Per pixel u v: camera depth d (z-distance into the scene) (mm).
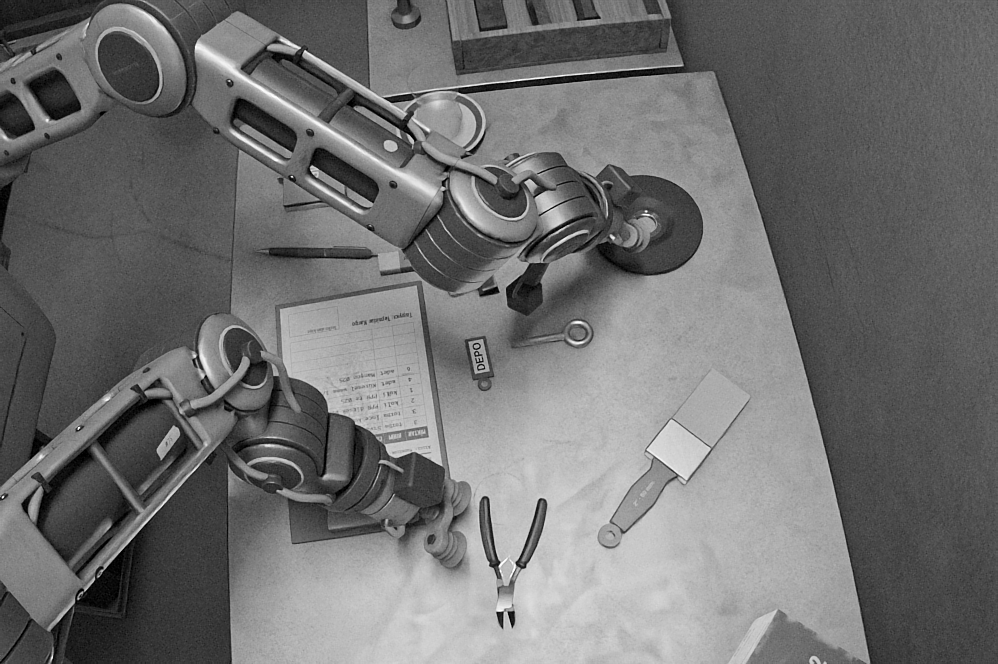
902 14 534
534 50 1116
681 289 874
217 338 527
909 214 580
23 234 1991
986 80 448
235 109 553
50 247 1967
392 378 843
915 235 575
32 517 385
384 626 744
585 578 755
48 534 396
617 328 859
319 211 938
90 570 405
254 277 906
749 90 899
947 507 563
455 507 724
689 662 716
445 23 1189
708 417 797
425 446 811
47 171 2074
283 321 876
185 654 1300
